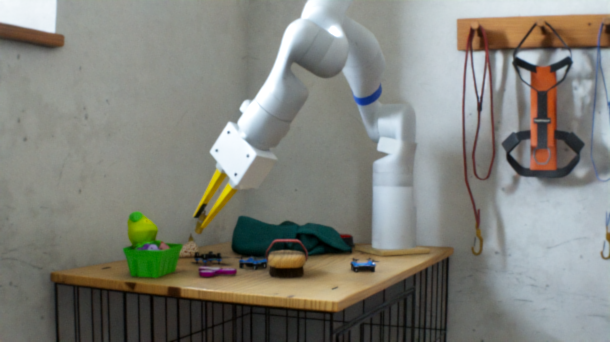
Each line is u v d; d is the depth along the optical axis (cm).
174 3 171.2
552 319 172.7
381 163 166.8
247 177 120.3
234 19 197.9
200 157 183.4
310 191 198.1
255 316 205.1
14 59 124.7
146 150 162.5
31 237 129.5
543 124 163.4
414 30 186.2
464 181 181.5
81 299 142.3
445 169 183.4
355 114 192.8
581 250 169.9
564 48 171.0
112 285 124.9
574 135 162.5
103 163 148.7
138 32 158.6
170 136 171.1
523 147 175.5
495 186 178.4
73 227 140.3
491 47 176.4
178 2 172.7
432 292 167.0
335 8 122.5
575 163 164.5
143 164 161.5
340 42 114.5
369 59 151.5
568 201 171.2
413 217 169.0
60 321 136.4
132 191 157.9
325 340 196.7
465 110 181.2
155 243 133.4
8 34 119.3
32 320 129.3
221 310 193.5
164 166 169.1
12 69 124.3
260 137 118.2
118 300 153.3
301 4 198.7
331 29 119.4
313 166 197.7
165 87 168.8
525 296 175.4
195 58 180.4
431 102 184.7
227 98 195.3
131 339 157.4
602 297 167.8
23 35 122.5
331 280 127.9
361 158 192.3
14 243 125.5
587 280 169.3
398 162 165.2
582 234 169.8
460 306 182.0
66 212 138.4
